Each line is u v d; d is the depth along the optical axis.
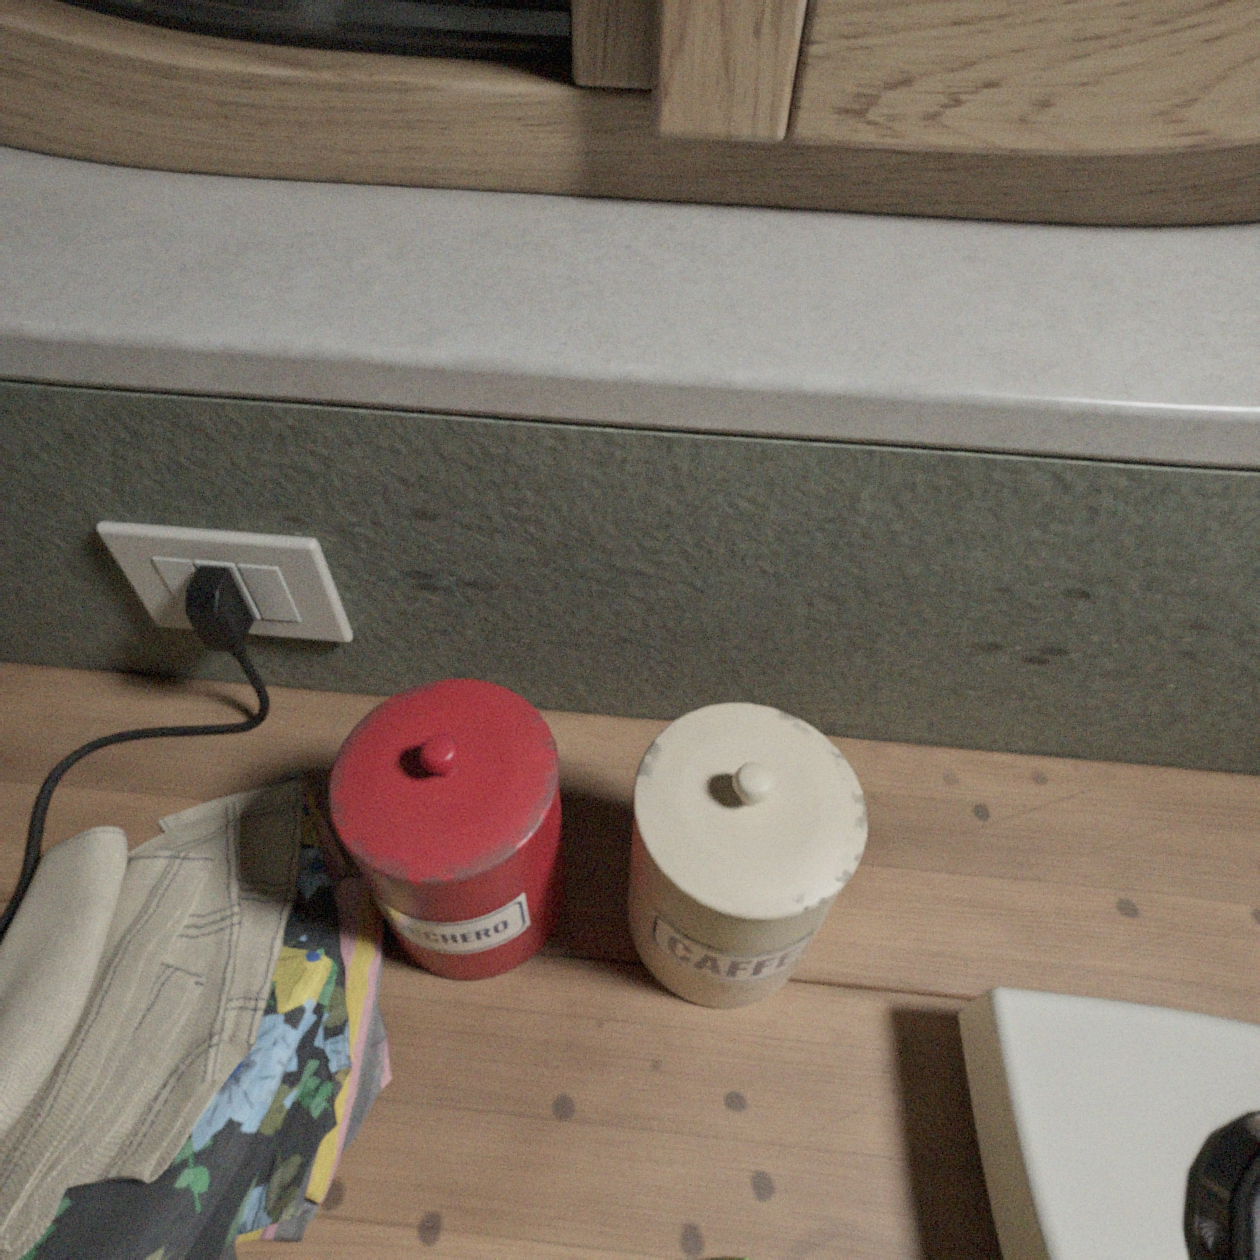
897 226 0.414
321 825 0.474
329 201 0.422
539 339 0.348
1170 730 0.486
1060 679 0.459
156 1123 0.353
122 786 0.492
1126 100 0.357
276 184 0.434
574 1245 0.359
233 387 0.360
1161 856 0.474
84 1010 0.390
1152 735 0.491
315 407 0.365
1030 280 0.383
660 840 0.337
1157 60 0.348
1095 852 0.475
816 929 0.365
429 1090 0.395
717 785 0.351
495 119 0.403
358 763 0.356
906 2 0.337
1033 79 0.353
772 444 0.356
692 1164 0.378
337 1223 0.363
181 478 0.405
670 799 0.347
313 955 0.396
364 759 0.357
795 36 0.348
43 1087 0.372
